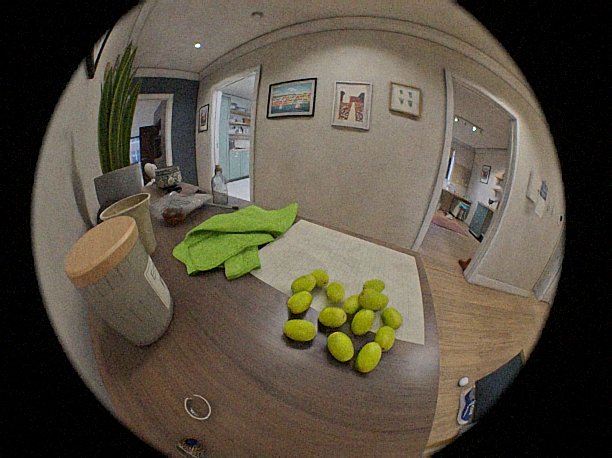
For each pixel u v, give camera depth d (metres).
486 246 0.767
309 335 0.096
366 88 0.935
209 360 0.072
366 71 0.852
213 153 2.204
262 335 0.104
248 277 0.164
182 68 1.171
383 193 1.267
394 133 1.011
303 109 1.286
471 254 1.450
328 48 0.859
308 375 0.075
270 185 1.843
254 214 0.267
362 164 1.265
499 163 1.247
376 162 1.195
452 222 2.771
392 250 0.232
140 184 0.242
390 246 0.244
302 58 1.018
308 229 0.277
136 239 0.068
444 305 0.794
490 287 0.725
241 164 3.892
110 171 0.152
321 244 0.238
